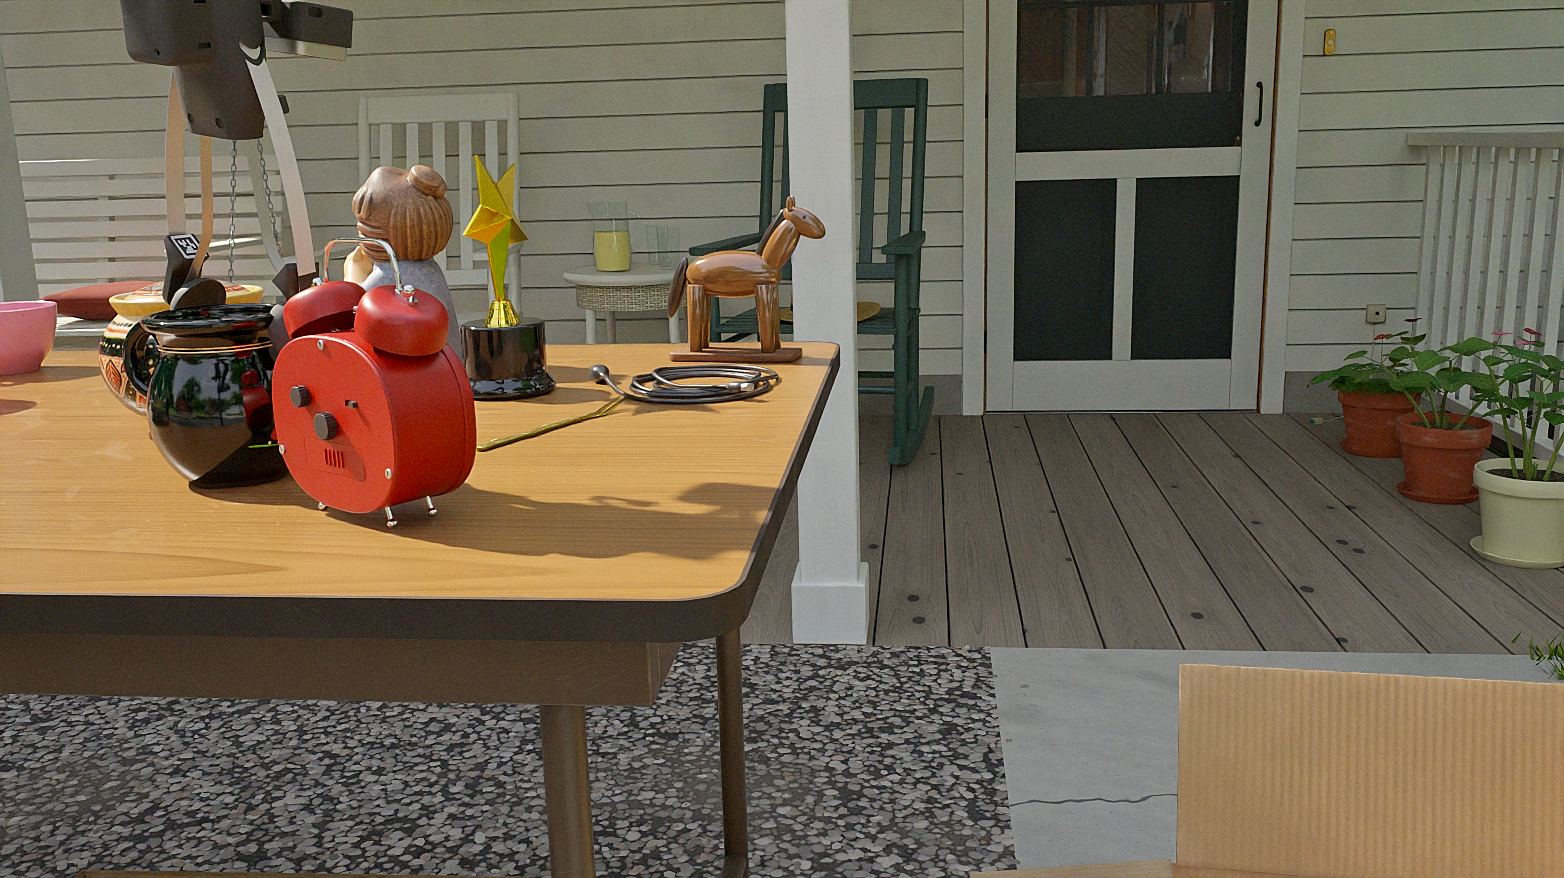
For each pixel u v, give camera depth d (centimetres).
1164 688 227.7
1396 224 424.1
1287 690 116.3
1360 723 114.9
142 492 80.9
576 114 445.2
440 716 225.1
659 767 204.4
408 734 218.5
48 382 121.8
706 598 59.4
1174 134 436.0
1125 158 428.8
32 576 65.2
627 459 85.6
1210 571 286.7
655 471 82.3
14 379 124.1
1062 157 430.9
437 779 202.7
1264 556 295.6
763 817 188.4
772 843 181.4
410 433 68.8
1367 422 377.8
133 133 463.8
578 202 451.8
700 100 439.7
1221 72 420.4
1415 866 113.5
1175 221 432.1
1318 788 115.4
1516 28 407.5
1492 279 364.5
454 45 444.6
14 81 464.3
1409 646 242.7
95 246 437.5
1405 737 114.1
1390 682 114.5
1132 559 296.2
